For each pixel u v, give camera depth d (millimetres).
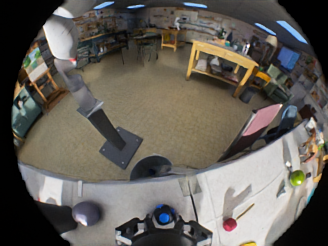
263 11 969
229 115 1399
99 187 177
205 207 176
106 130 634
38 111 893
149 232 75
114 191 180
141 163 655
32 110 746
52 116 1053
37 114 879
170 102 1443
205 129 1197
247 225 129
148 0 2496
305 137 340
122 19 3958
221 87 1907
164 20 4468
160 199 185
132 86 1634
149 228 85
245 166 241
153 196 187
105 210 146
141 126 1143
